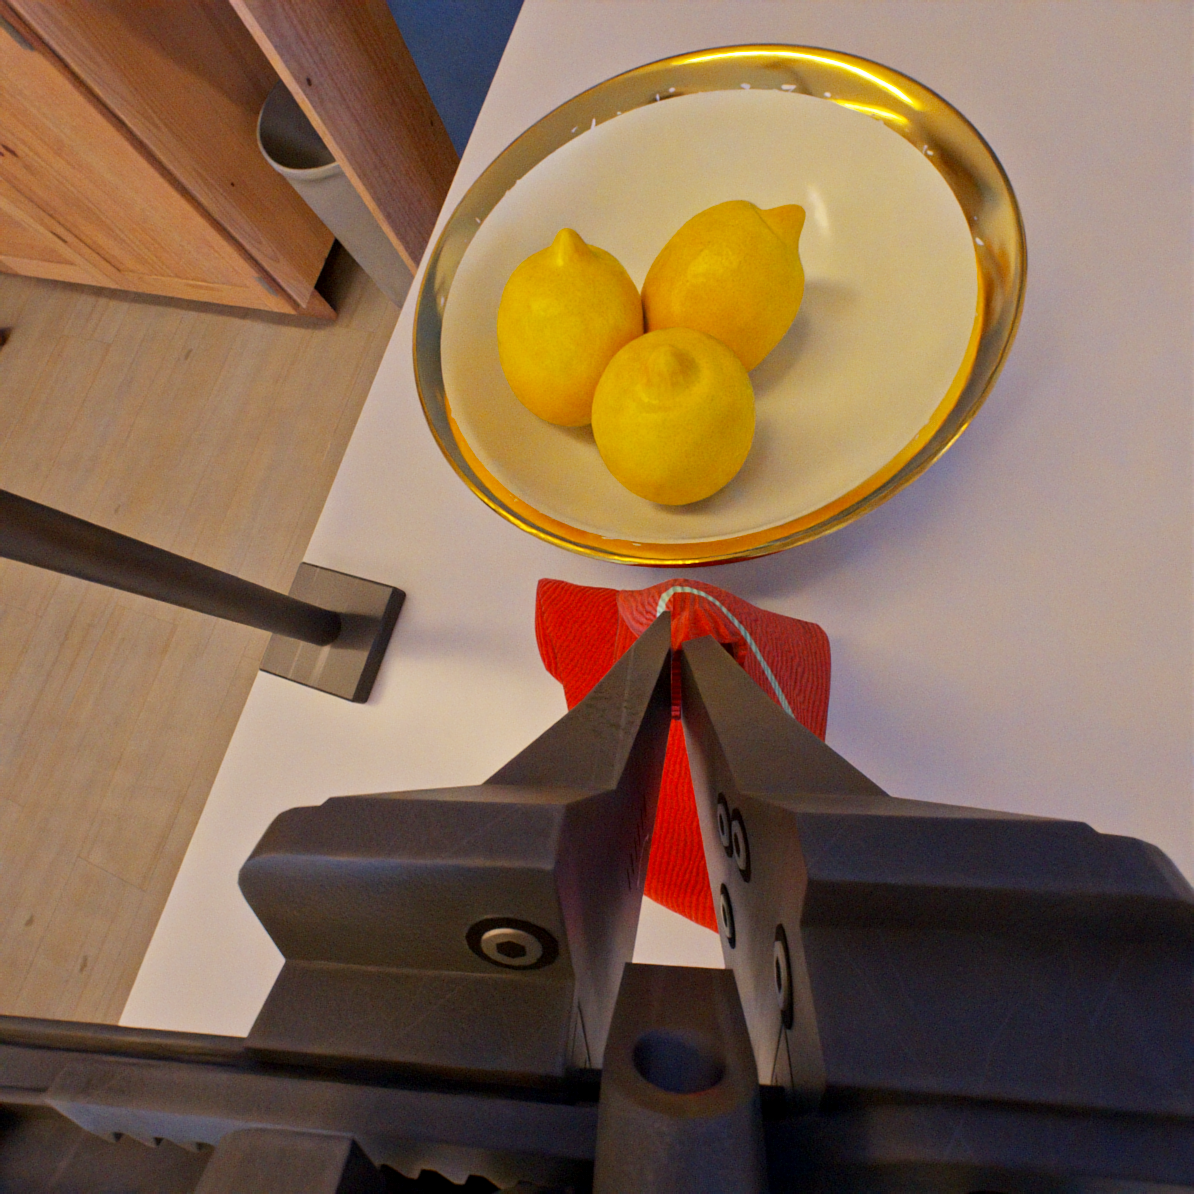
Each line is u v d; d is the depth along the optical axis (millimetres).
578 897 59
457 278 274
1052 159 290
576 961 58
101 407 1503
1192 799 223
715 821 90
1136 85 288
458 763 290
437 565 316
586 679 277
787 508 239
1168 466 249
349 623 307
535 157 277
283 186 1169
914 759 246
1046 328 273
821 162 267
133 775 1242
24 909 1229
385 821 53
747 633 138
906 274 254
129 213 1119
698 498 244
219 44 1001
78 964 1174
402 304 1321
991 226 219
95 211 1148
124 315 1560
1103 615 243
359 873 51
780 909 58
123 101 902
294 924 57
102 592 1369
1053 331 272
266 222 1156
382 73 871
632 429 215
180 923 304
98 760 1270
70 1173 58
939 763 244
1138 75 289
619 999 50
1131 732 232
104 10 854
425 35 747
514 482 250
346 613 308
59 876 1228
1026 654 246
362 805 55
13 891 1245
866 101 245
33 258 1425
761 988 69
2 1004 1192
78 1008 1153
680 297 240
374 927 56
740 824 71
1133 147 282
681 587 133
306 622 283
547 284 231
